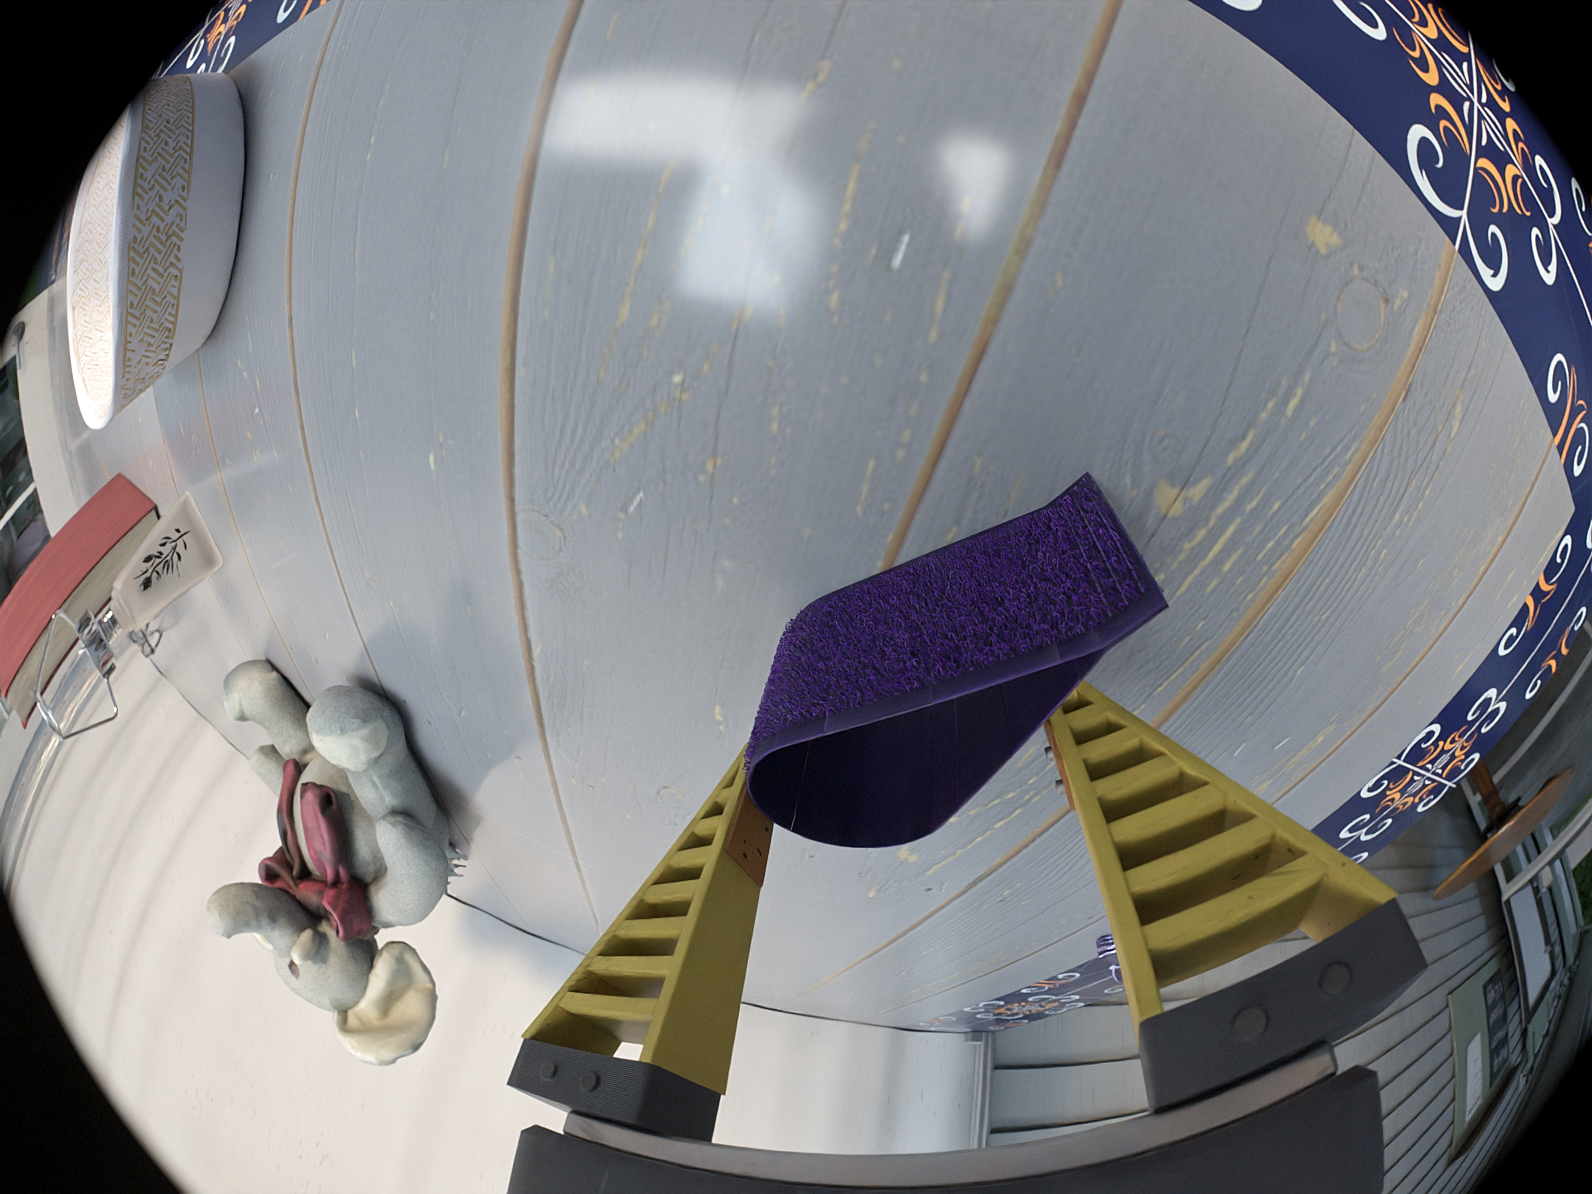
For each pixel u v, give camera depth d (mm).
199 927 288
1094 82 58
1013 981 378
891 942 322
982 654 94
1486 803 830
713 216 88
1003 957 330
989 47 57
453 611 172
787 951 366
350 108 55
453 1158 289
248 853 418
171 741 432
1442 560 98
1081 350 96
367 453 132
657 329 105
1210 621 132
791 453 121
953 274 91
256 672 228
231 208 58
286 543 165
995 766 105
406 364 111
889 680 104
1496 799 783
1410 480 89
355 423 124
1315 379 84
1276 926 51
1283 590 121
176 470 145
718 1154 51
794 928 324
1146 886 60
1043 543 106
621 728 199
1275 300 76
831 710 106
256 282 86
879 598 126
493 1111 360
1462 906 969
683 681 175
